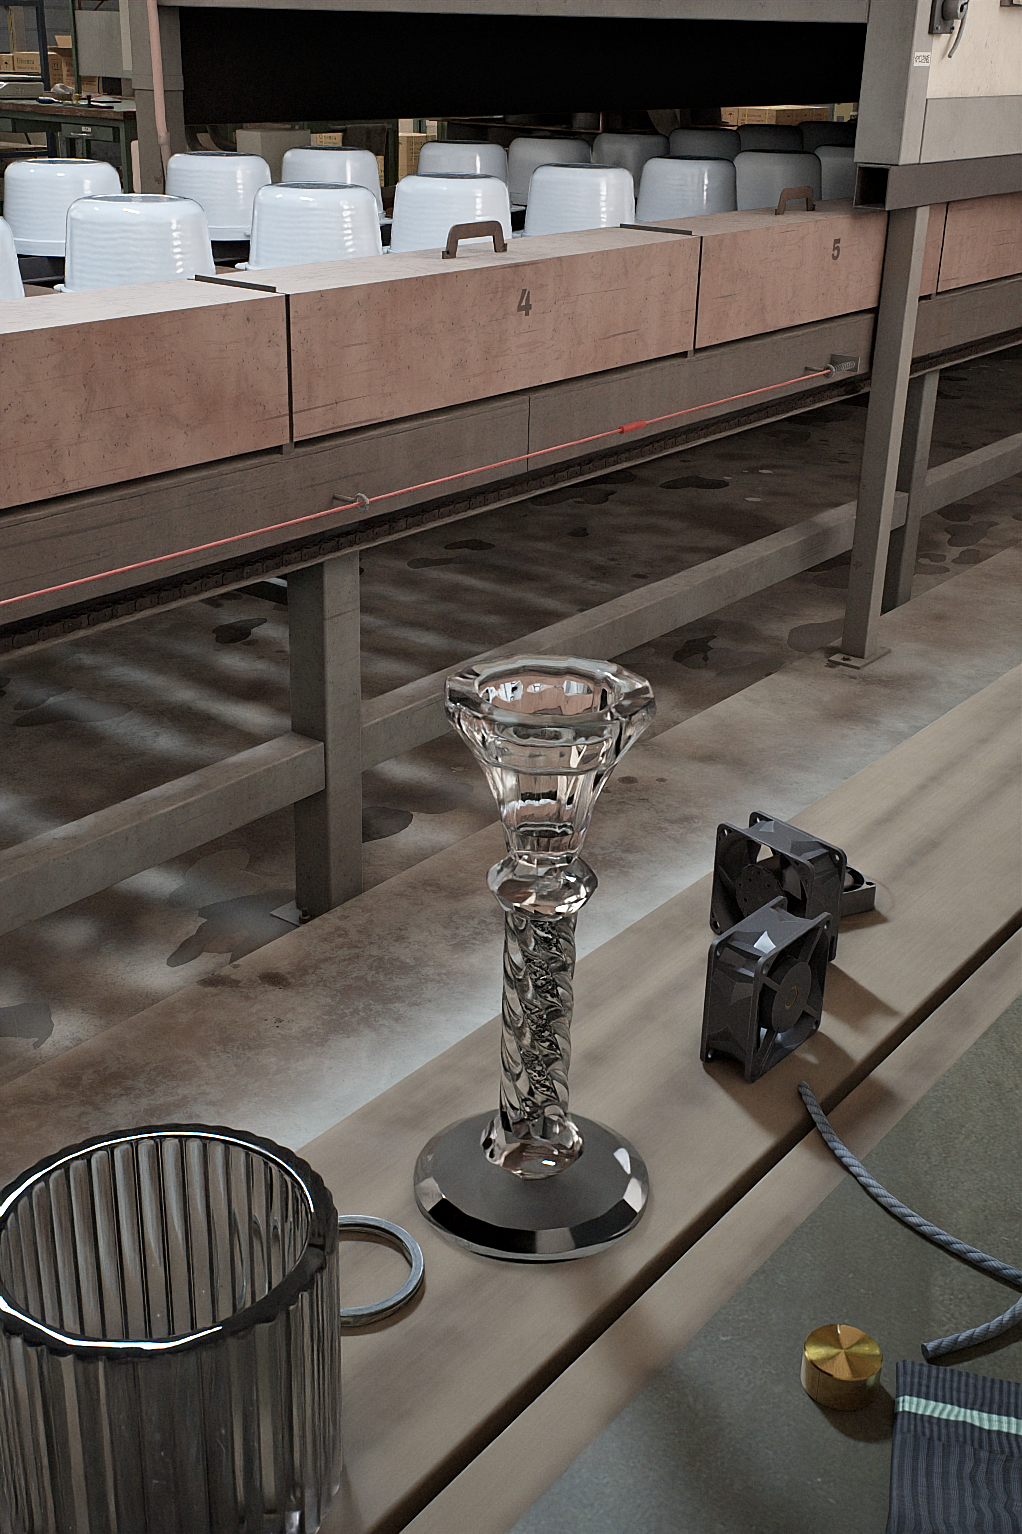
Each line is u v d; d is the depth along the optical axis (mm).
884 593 4255
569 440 2766
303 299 2191
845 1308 580
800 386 3356
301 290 2200
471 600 4325
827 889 778
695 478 5557
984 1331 565
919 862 901
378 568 4558
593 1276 595
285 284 2246
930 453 6000
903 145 3261
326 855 2683
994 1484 505
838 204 3525
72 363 1926
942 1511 488
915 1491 500
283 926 2726
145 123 4467
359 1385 545
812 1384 539
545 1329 570
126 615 2162
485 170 3941
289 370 2213
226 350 2108
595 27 5820
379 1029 2356
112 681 3729
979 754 1040
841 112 12308
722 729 3408
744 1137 672
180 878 2883
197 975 2592
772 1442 524
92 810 3120
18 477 1908
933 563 4741
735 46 6542
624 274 2756
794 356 3303
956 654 3862
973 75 3452
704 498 5338
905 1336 569
